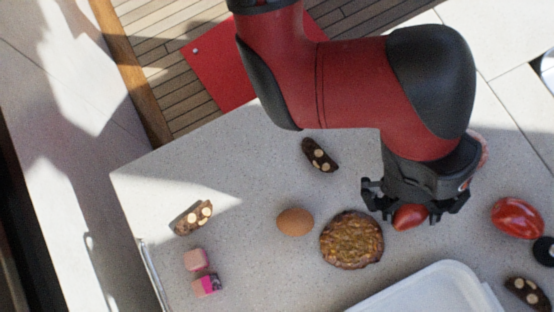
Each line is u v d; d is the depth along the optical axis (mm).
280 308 663
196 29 1834
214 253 694
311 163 702
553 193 667
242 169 725
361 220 673
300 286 668
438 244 664
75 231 787
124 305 827
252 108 751
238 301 671
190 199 720
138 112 1761
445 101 380
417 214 638
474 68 385
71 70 1224
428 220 675
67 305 644
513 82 718
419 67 372
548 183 671
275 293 669
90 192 935
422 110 386
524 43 733
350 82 392
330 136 725
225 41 1792
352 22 1771
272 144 731
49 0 1359
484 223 665
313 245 682
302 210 663
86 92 1256
